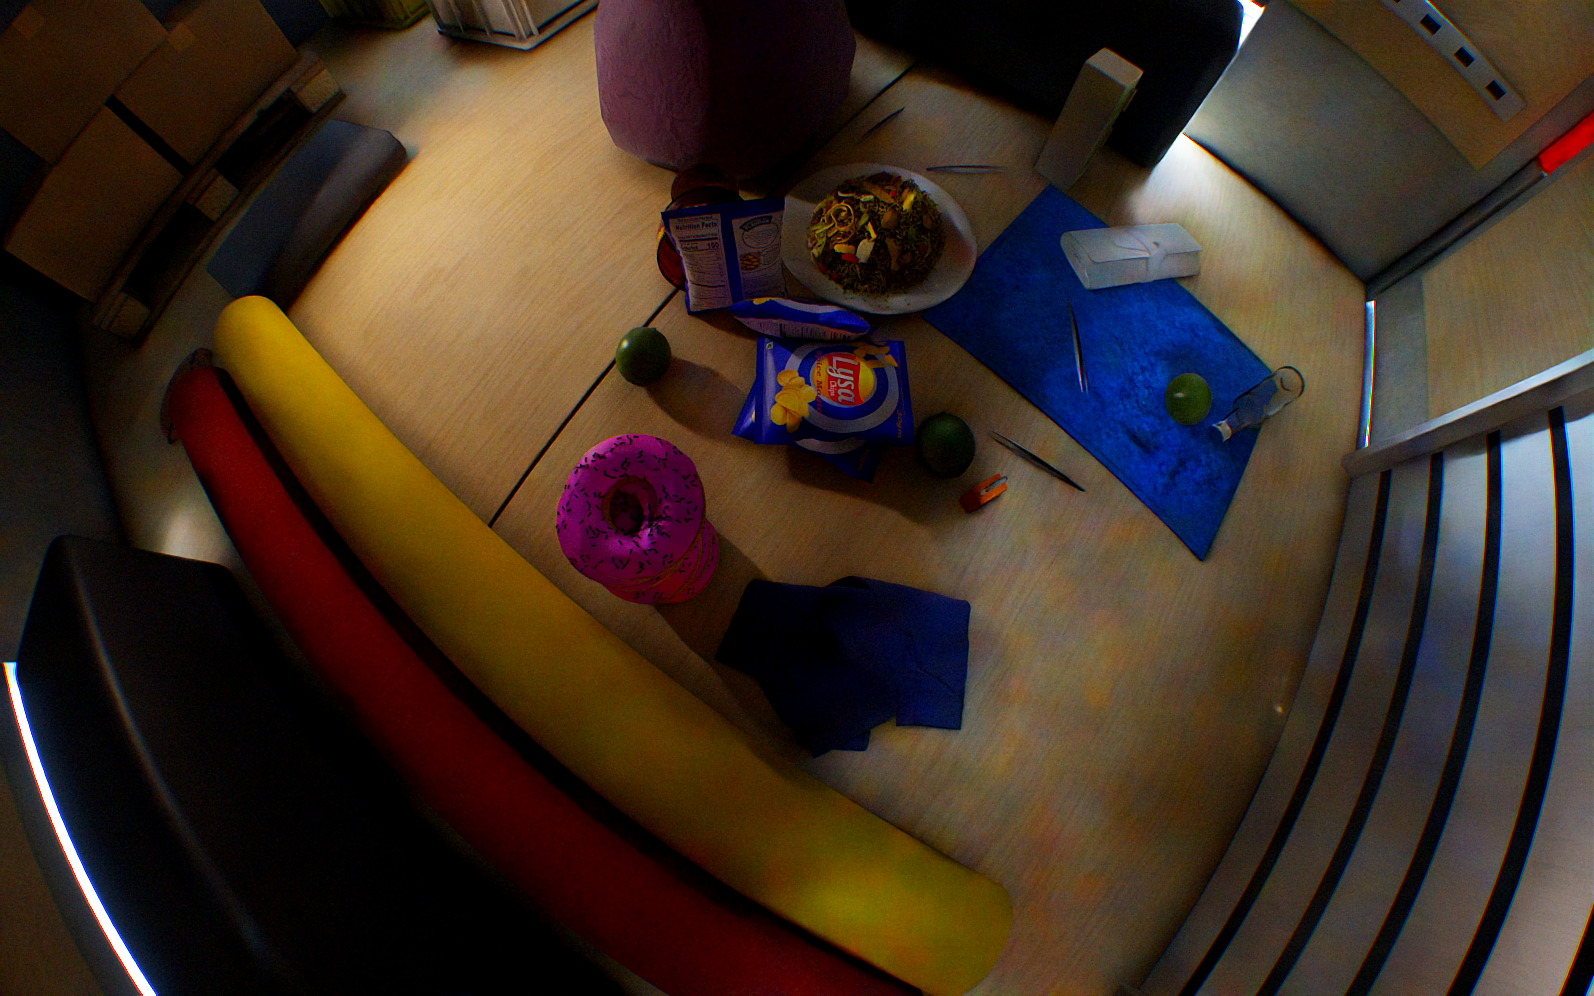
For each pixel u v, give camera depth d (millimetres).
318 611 413
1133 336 614
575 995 378
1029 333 611
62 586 244
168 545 552
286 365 488
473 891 426
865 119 708
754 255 523
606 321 620
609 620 538
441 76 784
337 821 369
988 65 695
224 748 316
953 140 699
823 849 377
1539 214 251
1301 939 280
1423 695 305
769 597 541
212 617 429
